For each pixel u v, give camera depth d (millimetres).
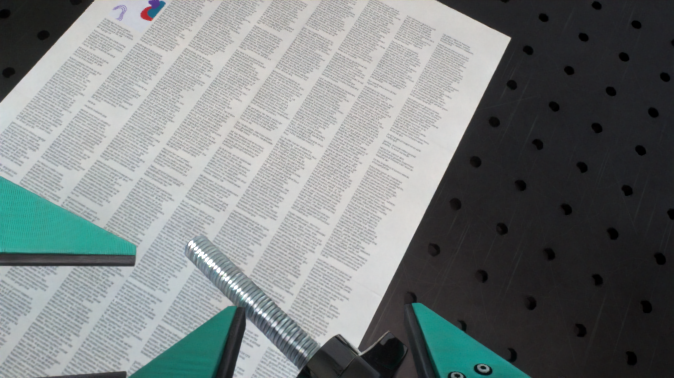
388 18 515
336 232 433
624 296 435
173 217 425
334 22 507
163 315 398
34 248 106
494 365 95
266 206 435
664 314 433
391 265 427
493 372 93
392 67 495
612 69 517
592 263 443
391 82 489
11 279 397
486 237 443
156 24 489
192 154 446
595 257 445
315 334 403
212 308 403
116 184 431
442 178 459
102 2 492
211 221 427
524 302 438
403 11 519
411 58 500
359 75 488
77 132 444
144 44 480
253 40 492
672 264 449
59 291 397
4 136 437
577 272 439
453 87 493
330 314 409
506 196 458
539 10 535
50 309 392
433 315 115
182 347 102
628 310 431
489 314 420
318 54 493
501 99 493
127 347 388
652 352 420
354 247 430
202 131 454
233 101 467
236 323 113
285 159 452
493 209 453
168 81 469
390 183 452
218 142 452
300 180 446
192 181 438
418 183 455
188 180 438
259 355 394
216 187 438
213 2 503
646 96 509
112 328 391
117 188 430
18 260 106
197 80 472
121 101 458
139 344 389
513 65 508
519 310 423
